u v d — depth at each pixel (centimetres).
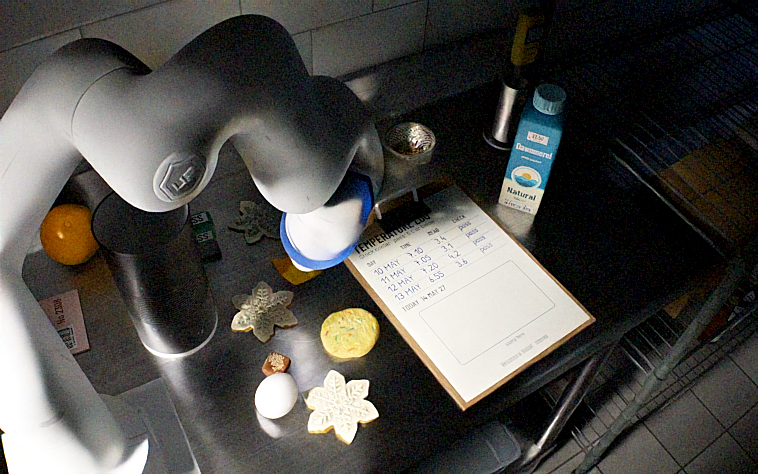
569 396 123.1
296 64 44.8
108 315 78.9
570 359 79.7
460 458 139.6
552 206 95.8
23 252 51.4
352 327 78.8
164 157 40.1
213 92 41.0
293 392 70.5
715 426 170.8
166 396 70.6
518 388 76.2
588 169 101.6
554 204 96.1
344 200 61.6
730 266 92.8
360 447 70.2
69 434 48.5
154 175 40.4
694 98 174.3
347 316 79.9
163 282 65.2
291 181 52.4
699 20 139.3
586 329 81.9
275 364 74.4
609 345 107.2
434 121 106.8
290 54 44.0
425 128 100.7
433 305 82.4
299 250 67.6
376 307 82.4
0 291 45.6
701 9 142.9
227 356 76.5
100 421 52.6
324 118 51.2
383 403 73.8
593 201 97.0
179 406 71.8
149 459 59.4
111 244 68.4
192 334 74.0
